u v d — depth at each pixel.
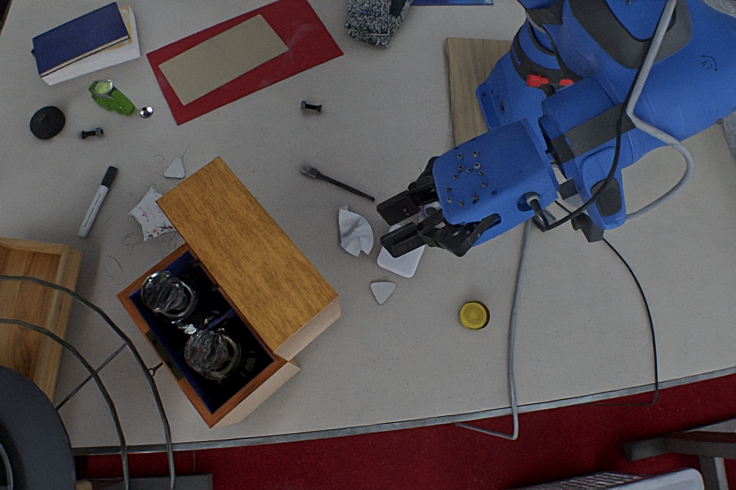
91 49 0.795
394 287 0.734
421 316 0.726
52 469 0.474
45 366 0.612
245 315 0.435
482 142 0.424
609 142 0.350
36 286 0.671
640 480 1.009
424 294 0.738
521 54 0.725
